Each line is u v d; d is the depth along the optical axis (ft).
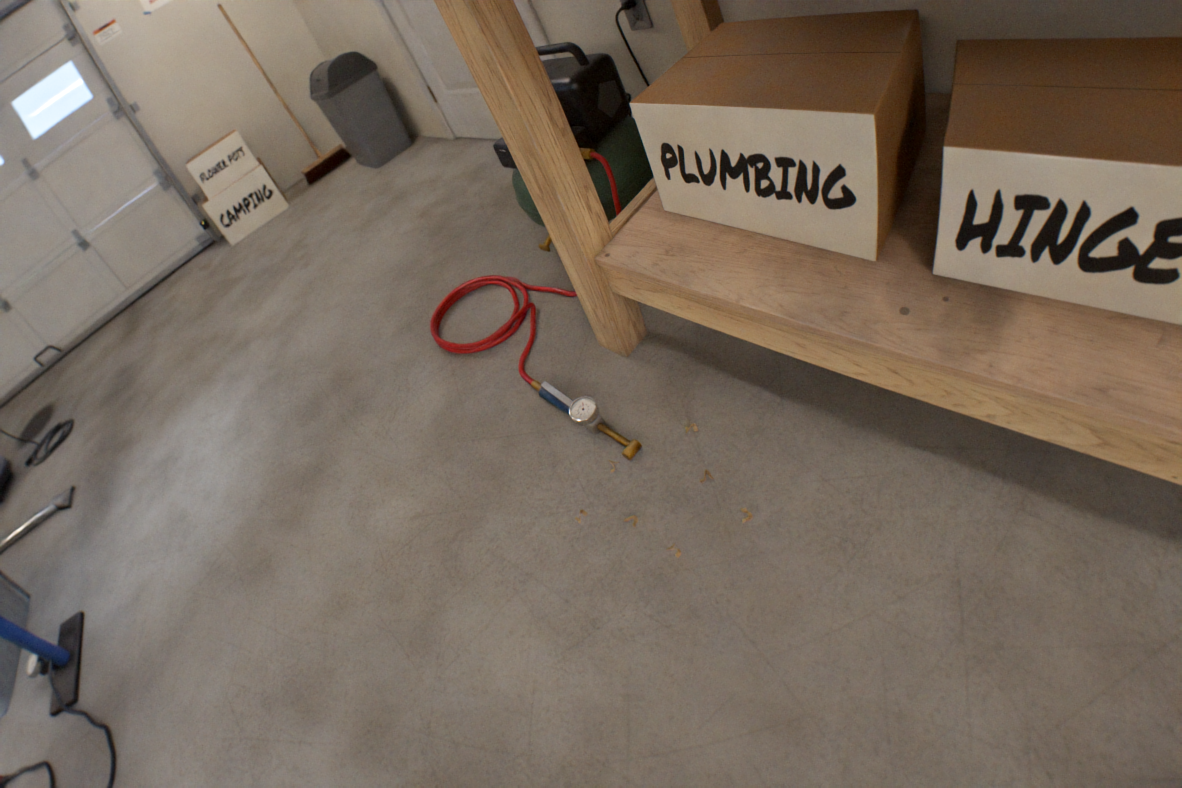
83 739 1.345
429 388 3.207
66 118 7.675
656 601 1.417
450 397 3.042
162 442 3.939
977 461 1.088
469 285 3.959
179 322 6.509
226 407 4.051
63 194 7.781
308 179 9.446
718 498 1.671
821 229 1.583
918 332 1.107
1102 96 0.712
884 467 1.337
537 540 1.911
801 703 0.830
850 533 1.221
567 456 2.262
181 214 9.059
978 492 1.005
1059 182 0.738
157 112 8.733
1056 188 0.750
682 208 2.256
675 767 0.837
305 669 1.639
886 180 1.342
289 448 3.227
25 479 4.274
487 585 1.798
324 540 2.371
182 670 1.734
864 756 0.603
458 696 1.352
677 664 1.157
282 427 3.480
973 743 0.471
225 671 1.697
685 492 1.778
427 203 6.010
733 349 2.293
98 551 2.814
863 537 1.177
